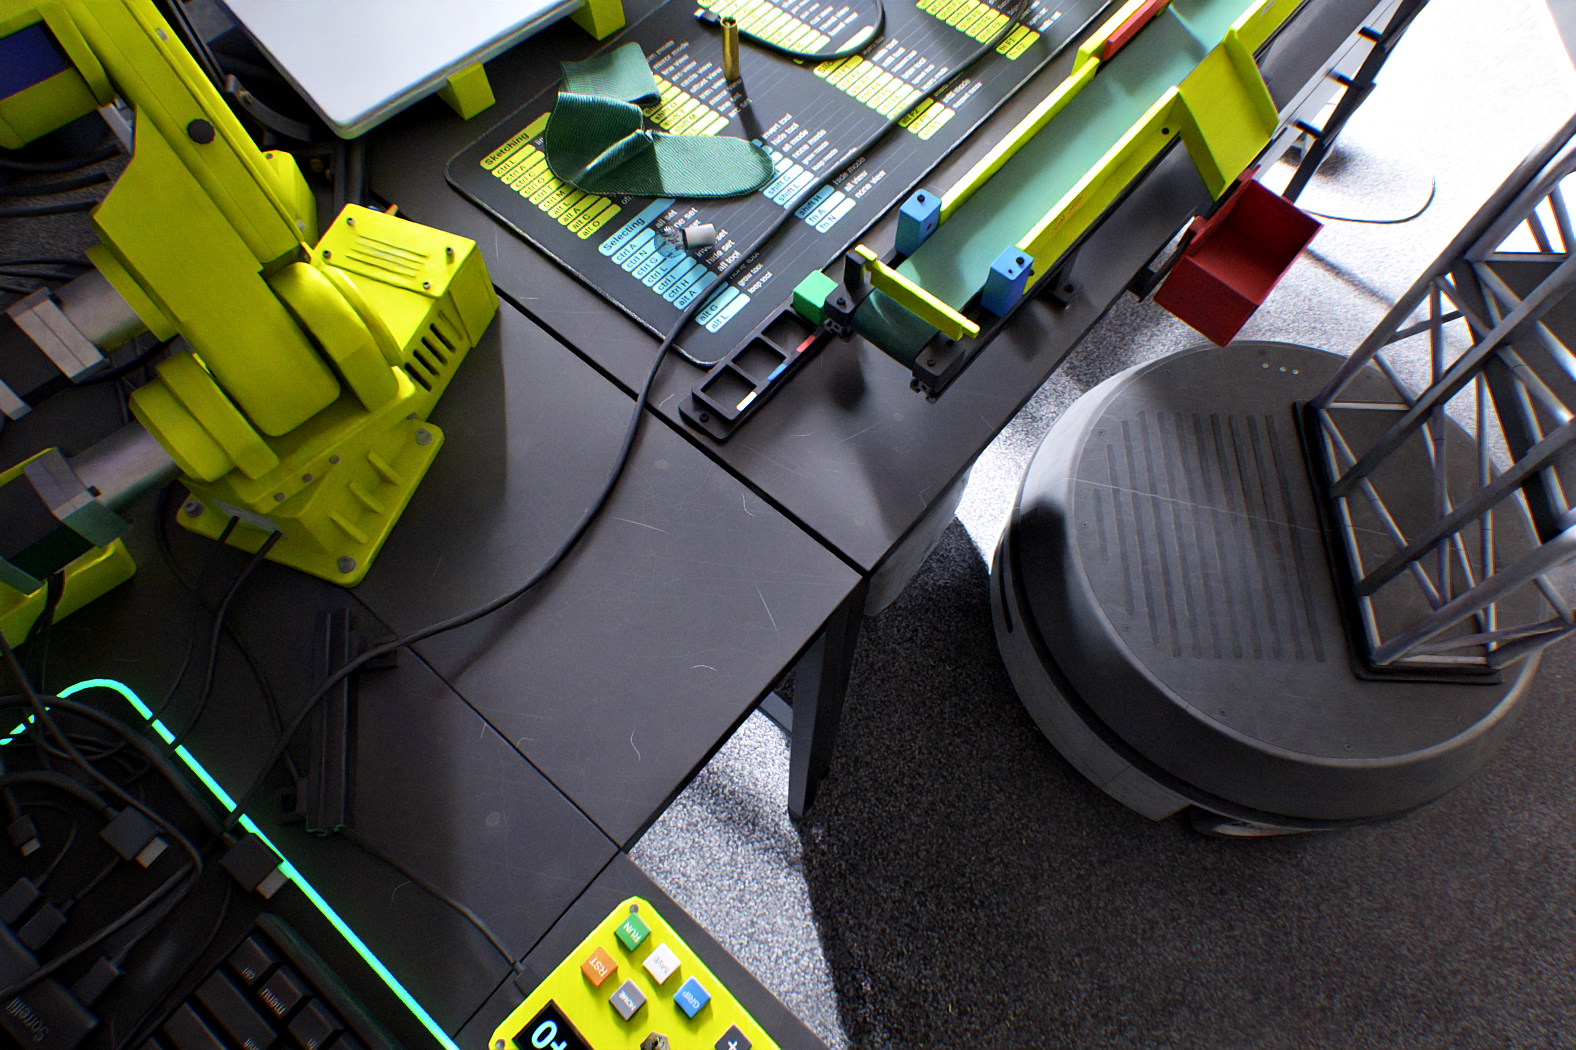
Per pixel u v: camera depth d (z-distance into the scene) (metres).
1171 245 1.741
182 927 0.553
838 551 0.662
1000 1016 1.220
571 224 0.772
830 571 0.653
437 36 0.793
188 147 0.499
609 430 0.697
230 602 0.622
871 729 1.370
